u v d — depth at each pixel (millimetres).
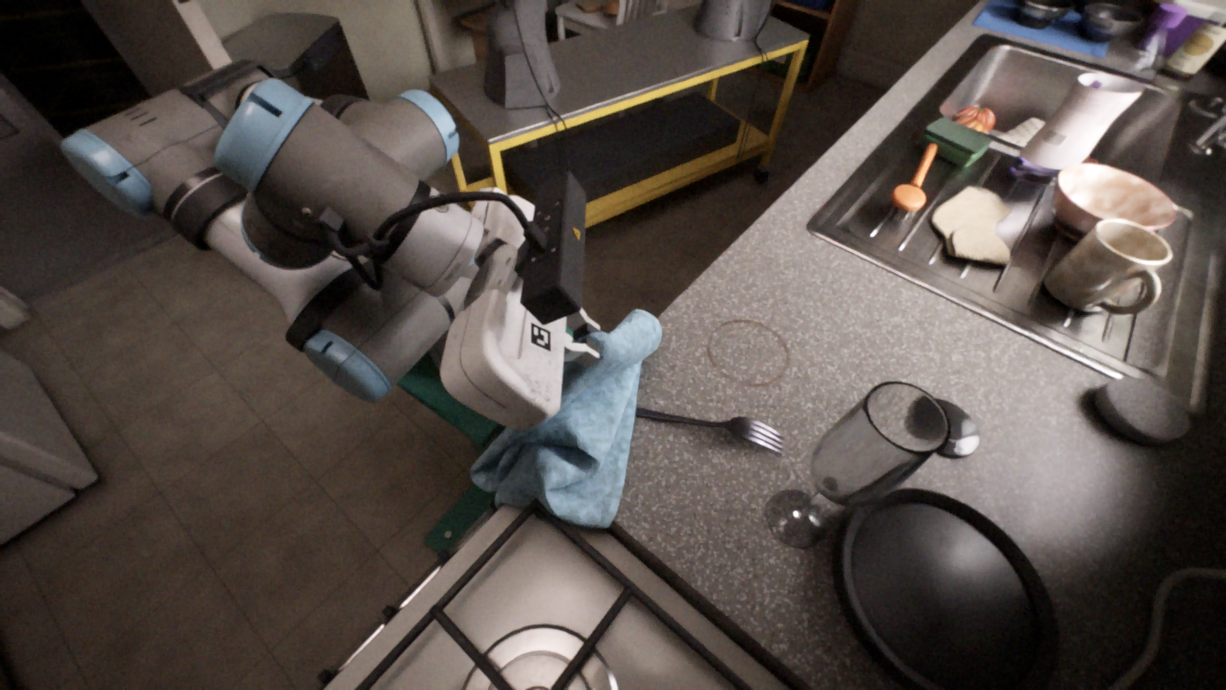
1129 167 1010
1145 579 459
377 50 2187
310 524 1356
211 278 1887
